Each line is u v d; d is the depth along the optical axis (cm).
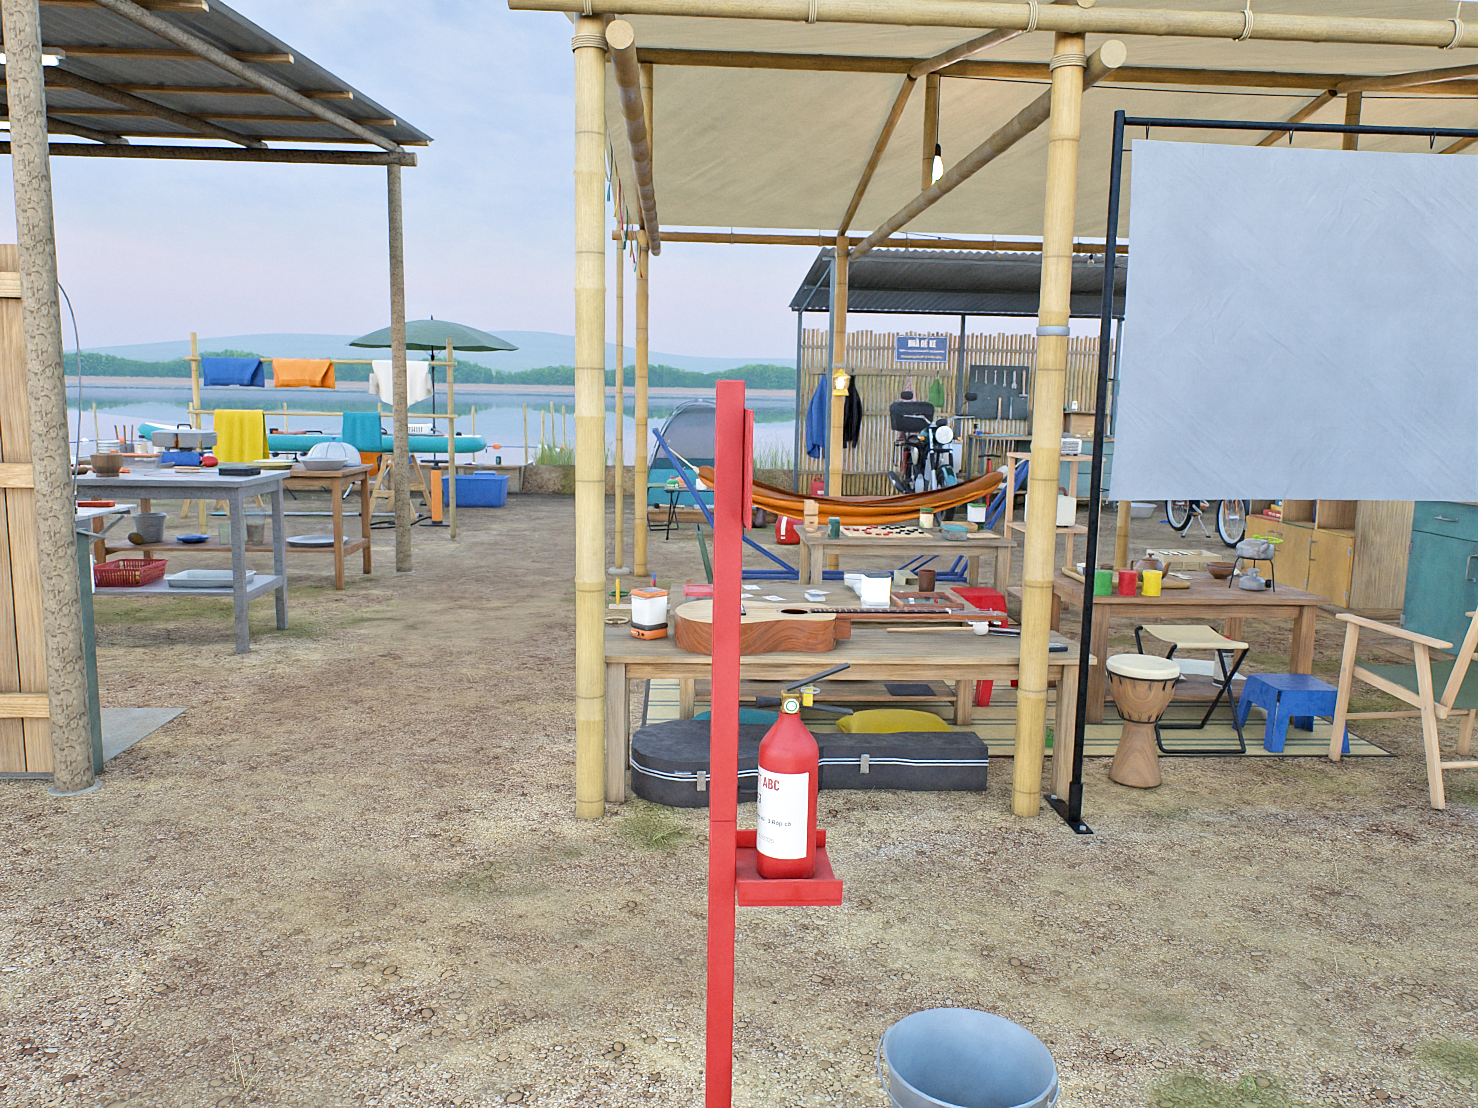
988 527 717.1
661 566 797.3
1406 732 427.9
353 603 640.9
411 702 442.7
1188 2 312.8
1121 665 357.2
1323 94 532.2
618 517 757.4
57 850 297.3
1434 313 315.5
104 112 633.7
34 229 315.1
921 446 1133.9
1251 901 280.5
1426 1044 219.2
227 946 248.4
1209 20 297.1
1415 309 315.0
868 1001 230.9
